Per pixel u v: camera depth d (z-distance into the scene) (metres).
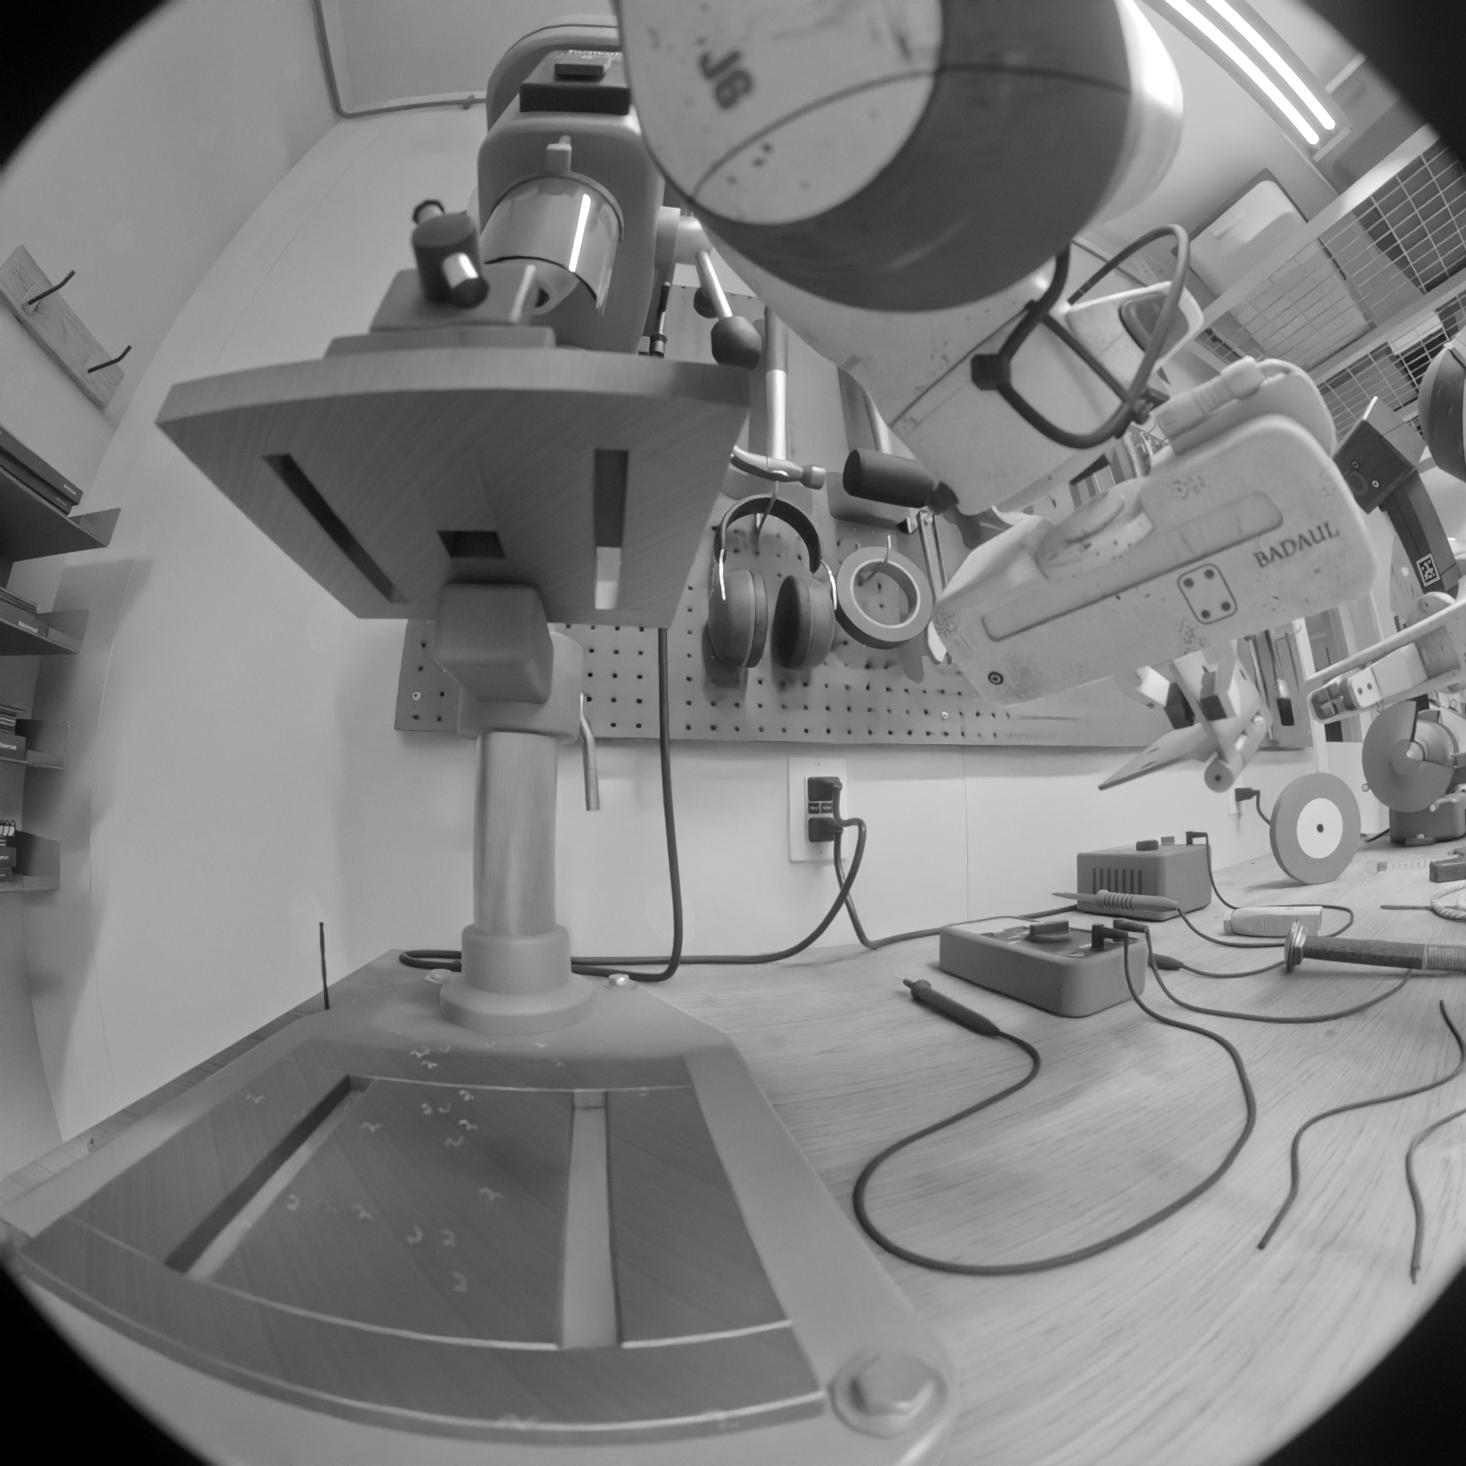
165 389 0.486
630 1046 0.235
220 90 0.291
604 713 0.543
